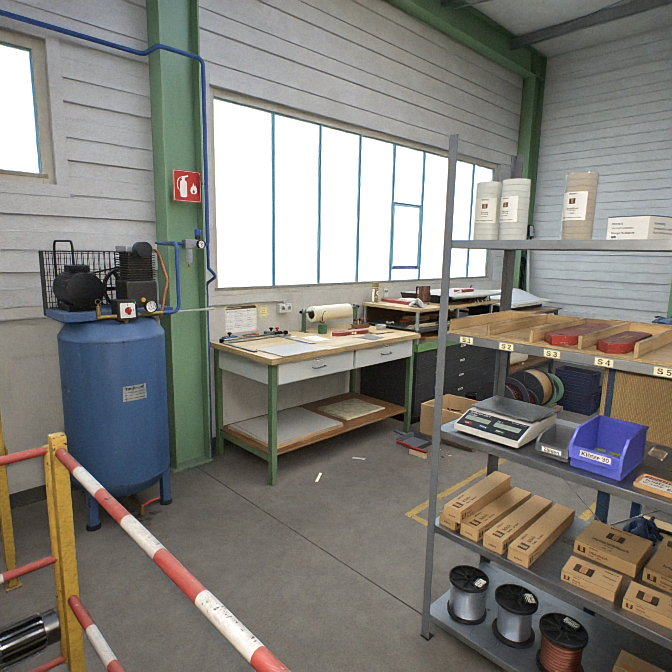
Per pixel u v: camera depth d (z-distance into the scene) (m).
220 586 2.340
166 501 3.075
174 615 2.150
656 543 2.238
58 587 1.505
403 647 1.999
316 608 2.208
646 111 5.812
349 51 4.376
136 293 2.827
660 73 5.674
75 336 2.596
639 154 5.910
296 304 4.332
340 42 4.290
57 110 2.860
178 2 3.171
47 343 2.996
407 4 4.624
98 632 1.363
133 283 2.808
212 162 3.634
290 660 1.926
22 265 2.849
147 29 3.142
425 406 4.212
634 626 1.455
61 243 2.974
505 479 2.141
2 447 2.190
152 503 3.086
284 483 3.382
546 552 1.789
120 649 1.963
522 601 1.885
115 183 3.141
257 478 3.449
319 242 4.493
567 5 5.184
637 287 6.093
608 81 6.071
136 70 3.152
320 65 4.151
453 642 2.030
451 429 1.893
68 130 2.916
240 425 3.776
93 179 3.048
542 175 6.758
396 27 4.748
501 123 6.297
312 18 4.027
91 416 2.646
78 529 2.788
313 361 3.427
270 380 3.218
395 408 4.348
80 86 2.928
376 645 2.007
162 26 3.122
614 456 1.624
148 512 2.981
